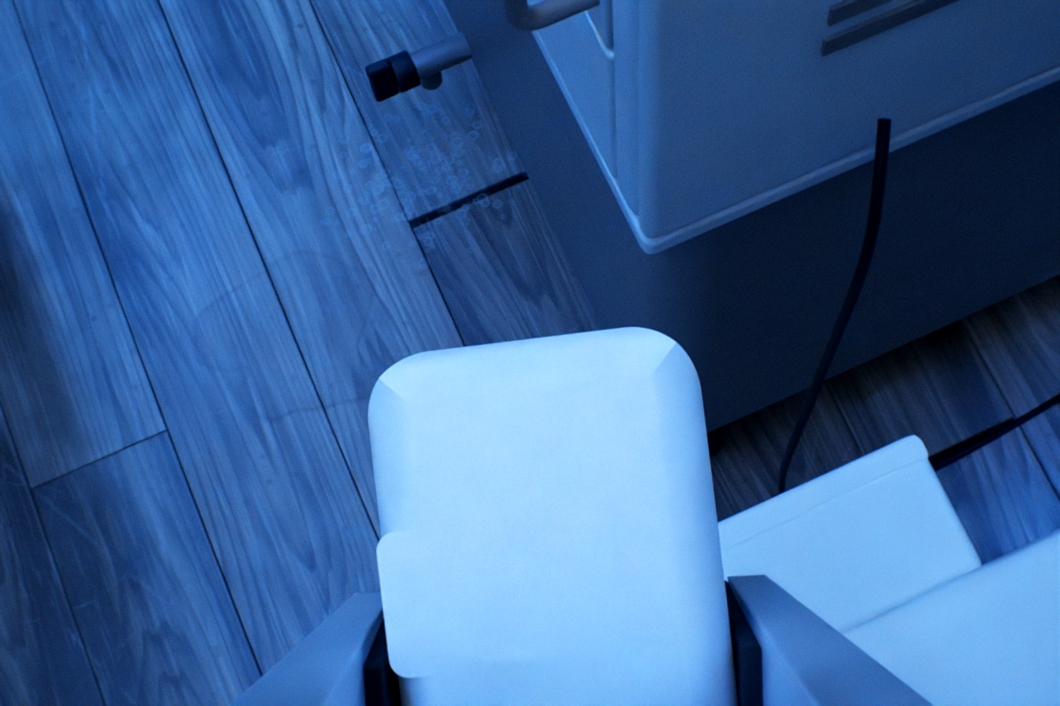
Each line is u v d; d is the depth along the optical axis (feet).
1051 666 1.337
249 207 4.656
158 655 4.266
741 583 0.612
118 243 4.647
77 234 4.665
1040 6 2.217
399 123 4.708
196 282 4.593
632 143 2.198
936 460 4.315
